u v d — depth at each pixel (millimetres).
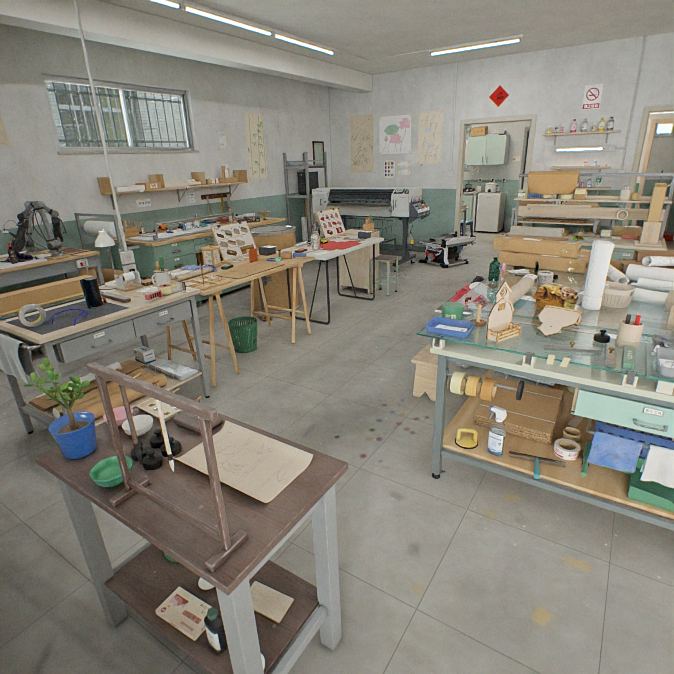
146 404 1602
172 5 3679
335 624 1474
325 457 1293
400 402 3049
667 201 4151
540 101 6197
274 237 4675
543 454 2147
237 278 3321
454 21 4648
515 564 1800
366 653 1492
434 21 4629
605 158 6002
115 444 1104
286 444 1320
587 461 1966
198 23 4405
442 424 2183
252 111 6487
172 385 2927
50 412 2647
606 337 1859
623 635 1510
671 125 7867
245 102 6344
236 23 4254
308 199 7204
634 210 4430
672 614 1571
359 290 5726
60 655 1512
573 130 6003
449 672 1425
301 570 1812
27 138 4175
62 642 1555
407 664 1454
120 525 2074
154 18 4097
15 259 3827
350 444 2616
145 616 1412
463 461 2184
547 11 4395
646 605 1608
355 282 5599
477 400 2649
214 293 3146
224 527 946
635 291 2337
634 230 4569
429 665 1448
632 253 4133
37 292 2672
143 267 4825
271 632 1351
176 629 1369
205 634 1351
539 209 4910
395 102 7319
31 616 1651
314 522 1314
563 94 6021
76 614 1656
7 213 4151
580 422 2391
